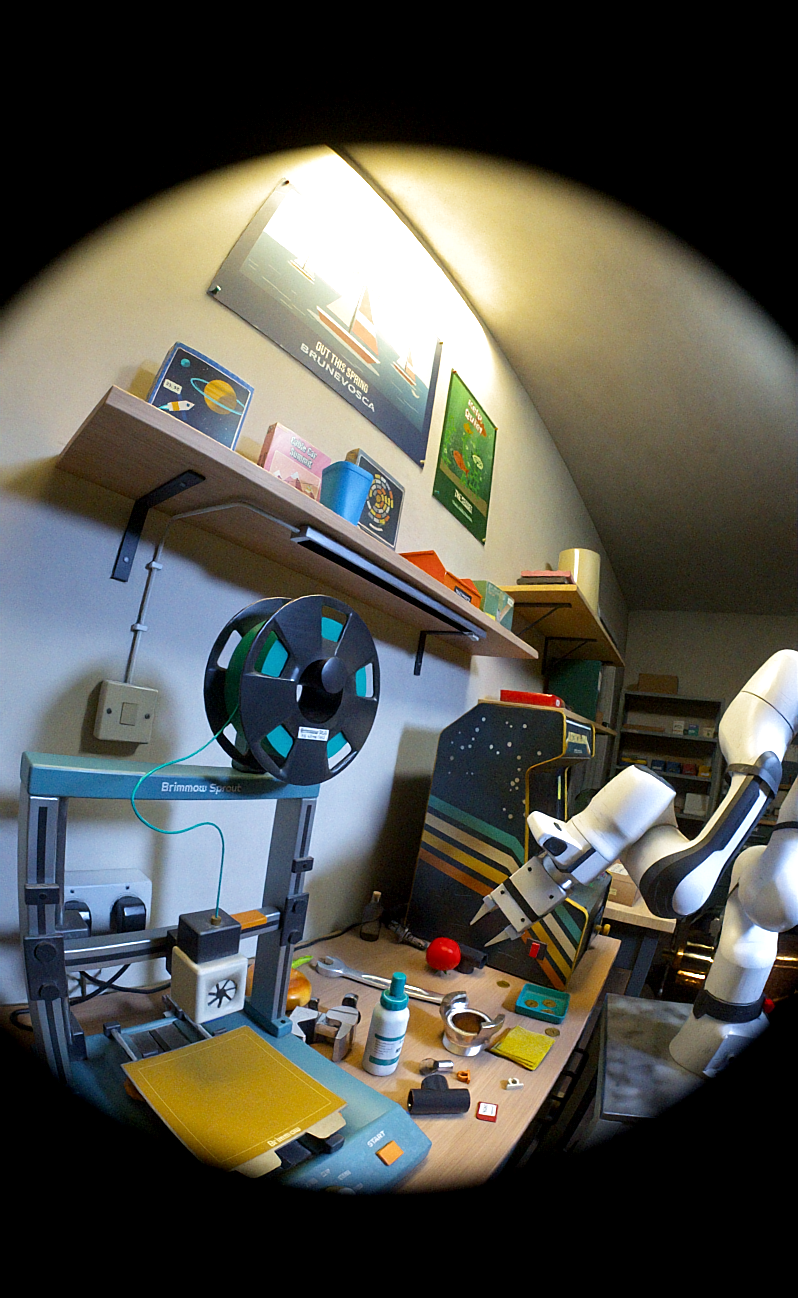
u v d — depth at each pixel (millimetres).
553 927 683
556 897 534
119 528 475
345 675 373
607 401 1424
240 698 307
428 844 865
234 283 530
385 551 583
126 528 479
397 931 801
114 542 473
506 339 1257
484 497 1223
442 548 1058
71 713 447
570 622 1459
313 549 534
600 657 1915
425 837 872
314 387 694
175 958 295
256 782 387
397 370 868
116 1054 295
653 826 532
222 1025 397
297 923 428
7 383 330
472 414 1148
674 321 952
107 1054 289
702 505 1890
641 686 3293
